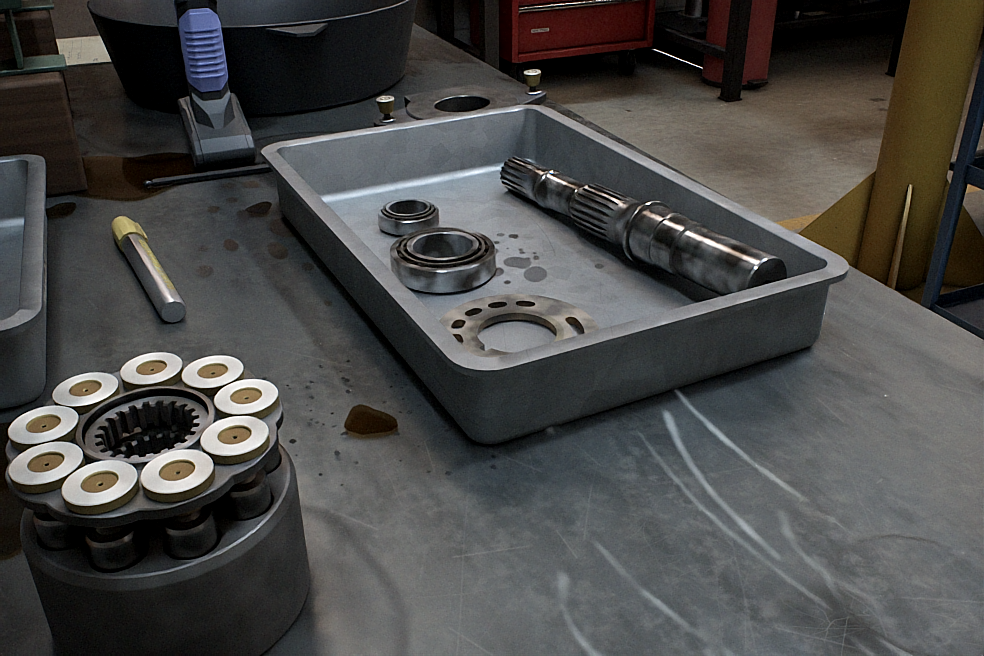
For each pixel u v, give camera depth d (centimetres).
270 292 59.4
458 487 42.6
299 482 42.9
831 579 37.5
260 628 33.6
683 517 40.7
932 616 35.7
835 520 40.5
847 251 258.3
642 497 41.9
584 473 43.4
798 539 39.5
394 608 36.3
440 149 74.6
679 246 56.5
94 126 89.5
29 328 47.5
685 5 467.6
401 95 98.1
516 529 40.1
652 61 474.0
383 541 39.5
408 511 41.2
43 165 65.4
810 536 39.6
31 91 69.6
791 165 340.8
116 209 71.5
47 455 31.2
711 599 36.6
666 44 499.1
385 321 52.8
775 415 47.3
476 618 35.8
